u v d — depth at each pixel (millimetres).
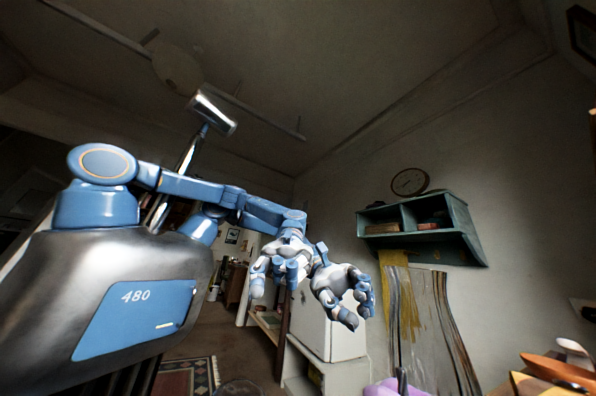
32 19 1419
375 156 1766
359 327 1181
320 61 1433
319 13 1163
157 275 368
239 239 5928
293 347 1334
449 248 992
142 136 2292
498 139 976
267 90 1742
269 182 3144
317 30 1248
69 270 274
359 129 2052
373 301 278
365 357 1153
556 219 727
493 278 822
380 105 1735
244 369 1350
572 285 650
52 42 1573
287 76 1584
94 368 283
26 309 245
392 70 1427
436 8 1073
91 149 356
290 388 1146
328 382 934
